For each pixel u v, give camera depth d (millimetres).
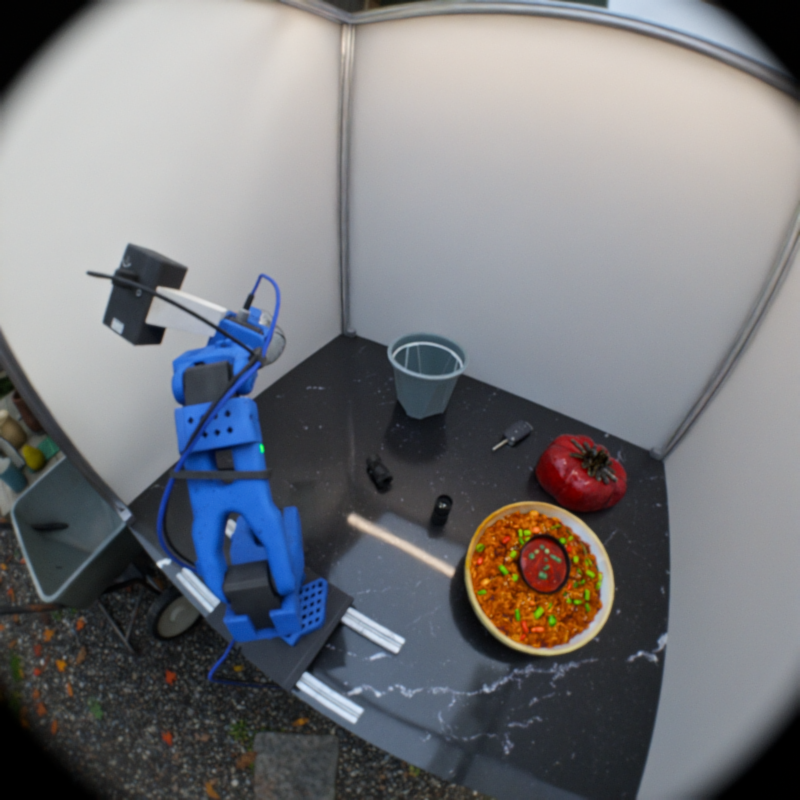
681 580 353
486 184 486
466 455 567
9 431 650
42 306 227
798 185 207
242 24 251
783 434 248
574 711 261
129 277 171
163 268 181
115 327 184
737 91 193
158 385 421
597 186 399
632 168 354
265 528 182
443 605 373
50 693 483
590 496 454
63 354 270
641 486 526
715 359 429
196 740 574
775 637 147
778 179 225
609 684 280
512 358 659
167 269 185
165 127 265
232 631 168
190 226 371
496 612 323
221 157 357
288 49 332
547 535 369
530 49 312
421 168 519
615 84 290
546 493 513
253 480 186
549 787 193
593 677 290
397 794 547
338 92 466
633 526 461
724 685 172
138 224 301
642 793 156
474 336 676
